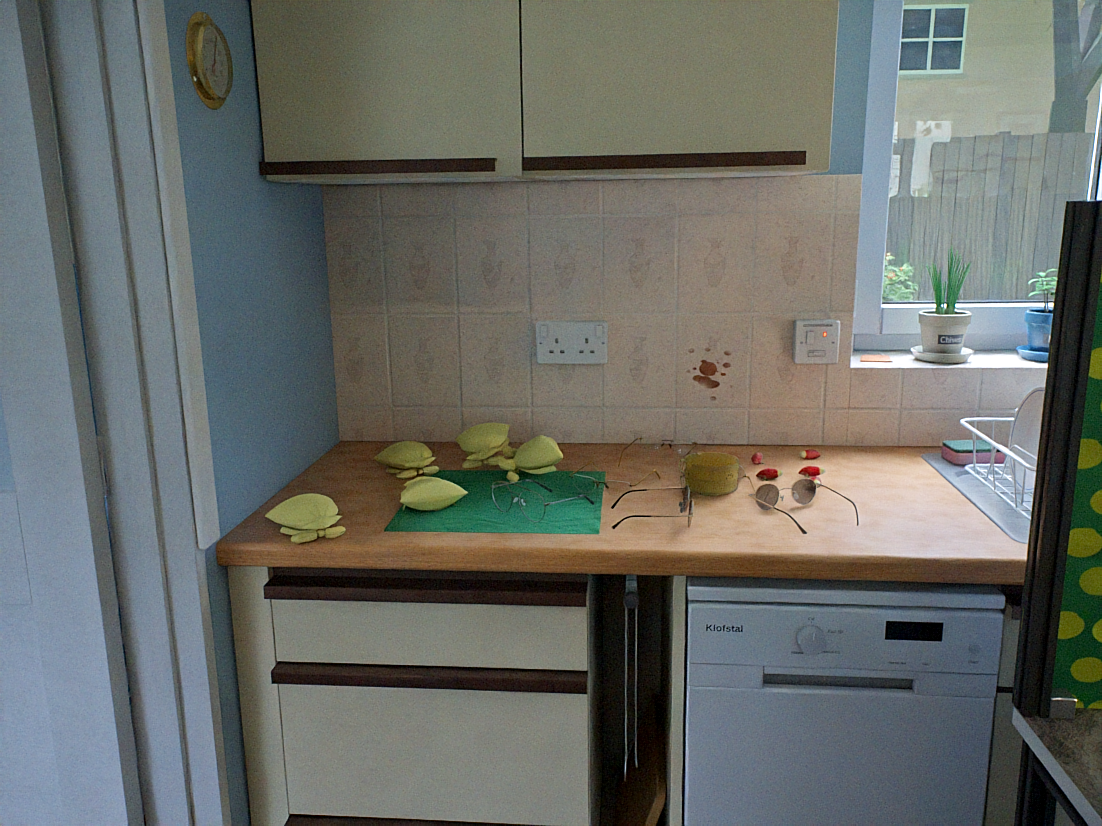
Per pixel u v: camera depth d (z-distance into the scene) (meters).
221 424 1.443
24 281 1.244
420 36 1.518
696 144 1.515
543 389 1.943
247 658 1.489
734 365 1.893
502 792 1.500
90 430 1.314
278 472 1.673
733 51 1.478
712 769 1.440
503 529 1.455
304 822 1.530
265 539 1.432
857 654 1.370
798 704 1.401
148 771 1.454
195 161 1.355
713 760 1.436
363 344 1.958
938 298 1.898
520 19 1.516
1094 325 1.034
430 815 1.522
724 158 1.491
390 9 1.513
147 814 1.479
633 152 1.527
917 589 1.359
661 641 1.990
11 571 1.350
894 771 1.411
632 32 1.486
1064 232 1.042
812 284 1.842
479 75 1.523
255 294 1.568
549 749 1.474
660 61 1.492
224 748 1.466
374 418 1.993
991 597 1.337
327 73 1.546
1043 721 1.138
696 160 1.496
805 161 1.481
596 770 1.759
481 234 1.882
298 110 1.564
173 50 1.292
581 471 1.759
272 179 1.595
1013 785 1.411
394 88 1.541
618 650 2.032
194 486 1.343
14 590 1.357
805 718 1.405
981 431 1.876
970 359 1.933
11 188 1.217
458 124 1.544
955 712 1.380
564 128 1.529
